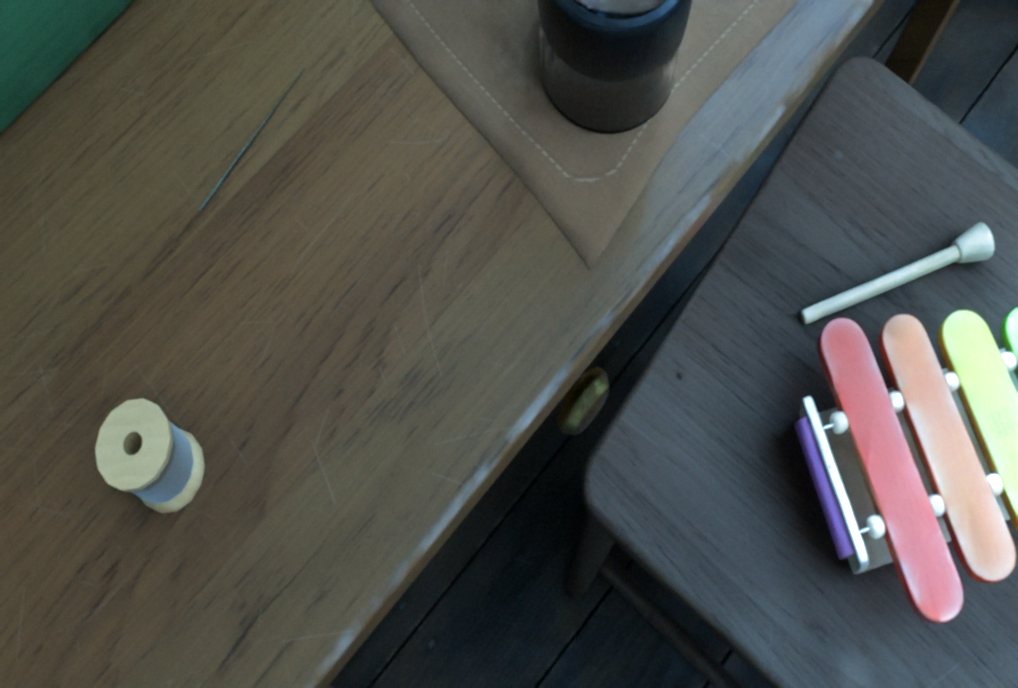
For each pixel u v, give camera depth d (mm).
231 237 388
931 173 701
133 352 373
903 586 555
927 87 1253
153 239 390
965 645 592
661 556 619
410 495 349
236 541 347
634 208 384
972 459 572
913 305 668
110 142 406
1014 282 670
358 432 358
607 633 1043
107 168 402
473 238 383
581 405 419
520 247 381
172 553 346
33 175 403
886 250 683
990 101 1241
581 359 367
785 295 675
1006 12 1285
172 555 346
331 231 387
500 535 1084
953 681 585
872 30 1286
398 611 1061
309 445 357
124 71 418
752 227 694
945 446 575
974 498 564
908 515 561
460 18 418
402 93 408
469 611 1057
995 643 591
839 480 558
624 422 650
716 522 624
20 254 390
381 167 396
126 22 427
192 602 340
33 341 377
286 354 370
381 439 357
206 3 428
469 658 1041
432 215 387
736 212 1205
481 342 368
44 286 385
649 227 381
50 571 346
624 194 386
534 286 375
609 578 862
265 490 353
